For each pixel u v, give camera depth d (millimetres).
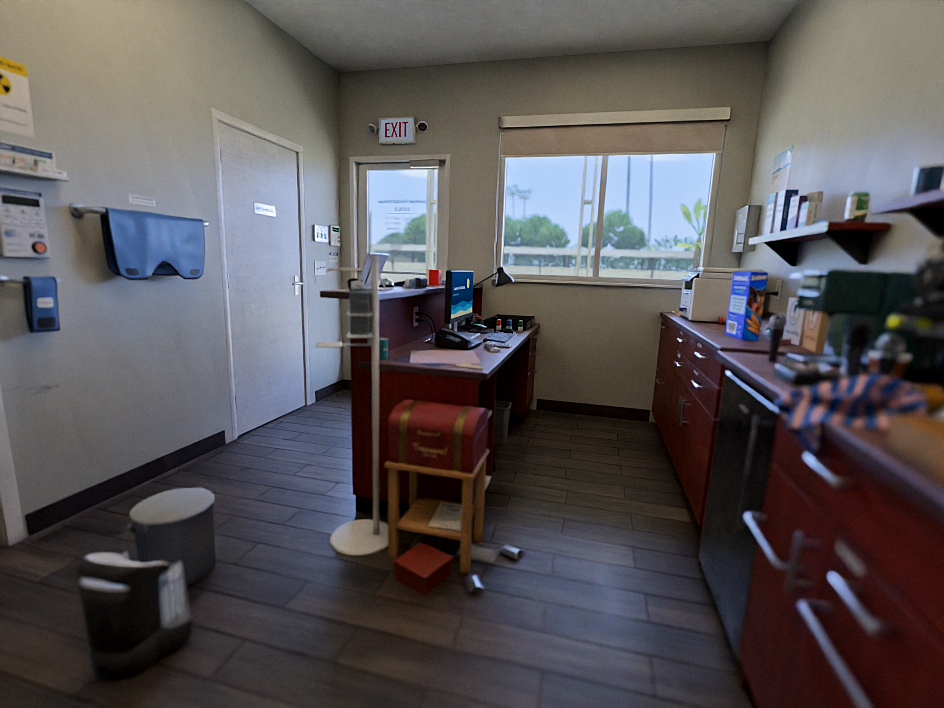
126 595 1274
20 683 1288
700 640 1532
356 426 2170
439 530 1848
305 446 3046
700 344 2302
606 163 3586
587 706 1285
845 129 2063
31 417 1946
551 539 2086
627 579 1829
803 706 966
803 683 975
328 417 3636
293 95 3413
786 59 2823
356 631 1523
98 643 1289
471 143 3774
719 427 1763
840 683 845
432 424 1769
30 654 1384
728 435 1647
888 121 1750
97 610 1266
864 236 1806
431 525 1873
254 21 2980
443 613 1616
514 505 2377
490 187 3797
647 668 1416
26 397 1922
